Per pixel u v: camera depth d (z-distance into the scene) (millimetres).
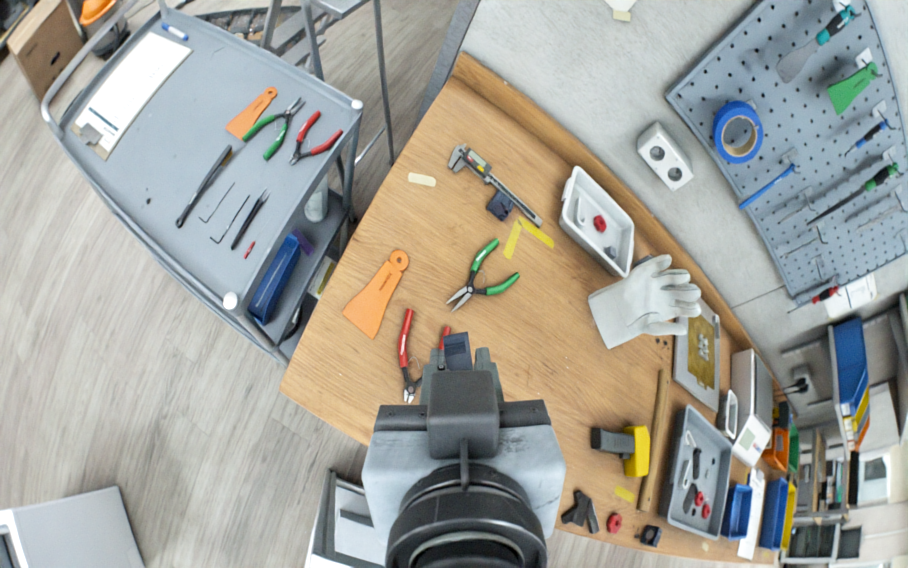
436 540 107
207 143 504
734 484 766
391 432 156
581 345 639
